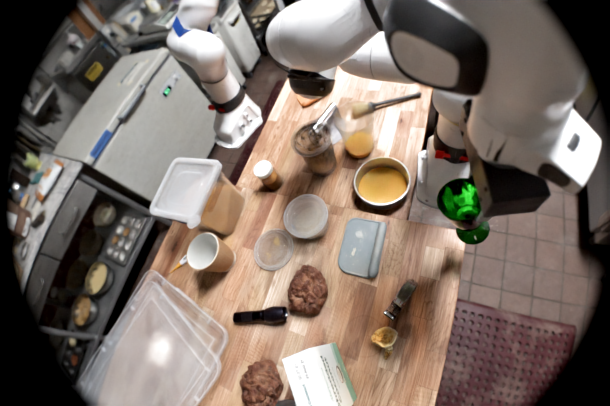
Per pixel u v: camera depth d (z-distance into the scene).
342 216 0.737
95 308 1.622
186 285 0.785
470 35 0.170
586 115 1.215
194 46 0.697
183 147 2.028
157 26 1.714
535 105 0.175
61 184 1.307
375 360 0.564
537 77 0.155
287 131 0.967
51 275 1.268
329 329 0.620
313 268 0.654
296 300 0.621
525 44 0.145
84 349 1.515
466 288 1.341
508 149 0.228
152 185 1.839
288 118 0.995
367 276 0.643
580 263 1.198
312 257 0.710
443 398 1.155
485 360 1.161
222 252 0.694
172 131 1.910
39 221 1.195
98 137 1.449
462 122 0.337
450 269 0.600
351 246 0.687
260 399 0.540
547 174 0.224
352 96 0.950
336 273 0.674
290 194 0.843
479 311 1.265
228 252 0.729
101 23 1.726
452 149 0.600
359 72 0.566
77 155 1.448
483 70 0.184
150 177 1.813
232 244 0.801
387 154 0.804
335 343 0.597
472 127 0.256
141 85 1.595
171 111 1.869
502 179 0.269
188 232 0.871
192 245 0.715
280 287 0.700
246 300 0.711
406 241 0.658
